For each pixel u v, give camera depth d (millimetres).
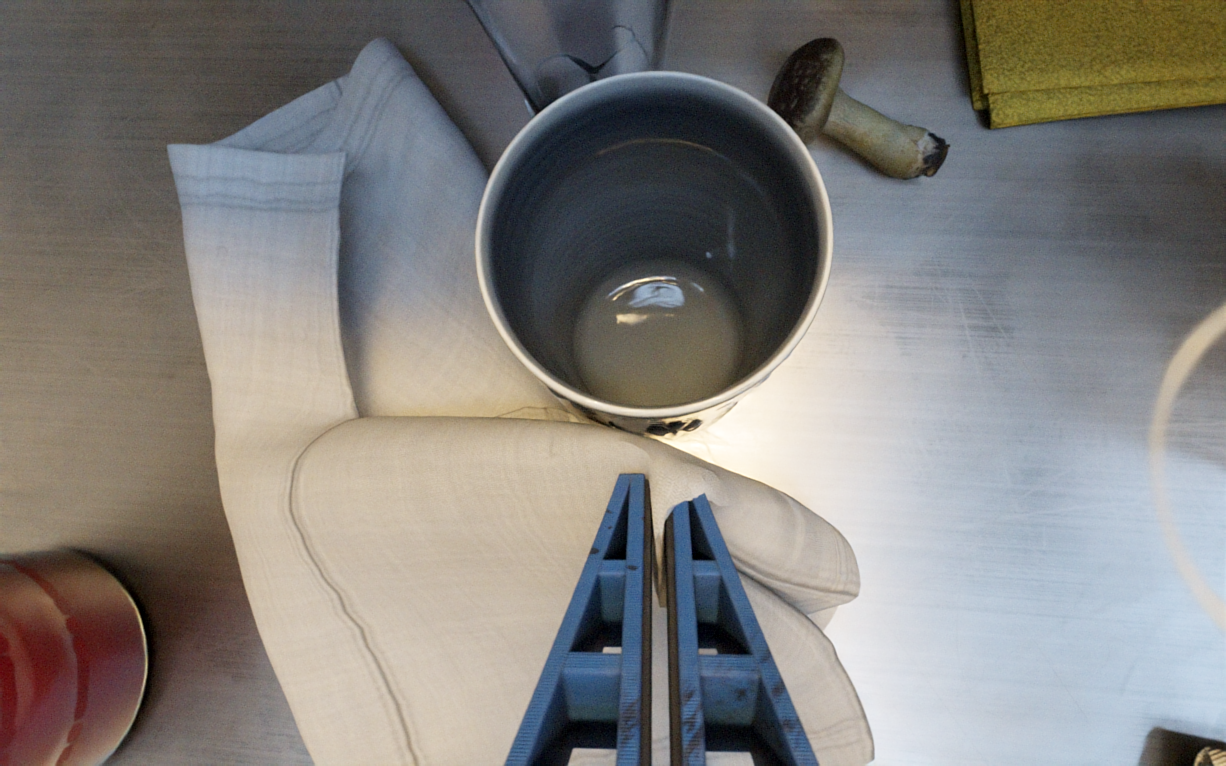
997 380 203
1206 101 204
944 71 219
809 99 187
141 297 229
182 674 209
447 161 207
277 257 206
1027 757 188
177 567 214
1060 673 190
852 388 206
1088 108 205
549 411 196
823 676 149
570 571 138
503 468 124
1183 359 199
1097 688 189
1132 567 193
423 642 186
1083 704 188
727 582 81
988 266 208
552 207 144
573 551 130
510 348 113
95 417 224
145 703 209
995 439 201
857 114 200
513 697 188
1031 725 189
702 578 83
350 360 206
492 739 193
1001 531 197
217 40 242
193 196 209
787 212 129
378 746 193
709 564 84
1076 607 192
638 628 76
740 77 224
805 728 164
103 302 230
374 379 213
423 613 178
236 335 207
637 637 75
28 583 186
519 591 157
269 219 207
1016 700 190
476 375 212
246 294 207
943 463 201
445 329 214
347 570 174
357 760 191
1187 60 202
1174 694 187
